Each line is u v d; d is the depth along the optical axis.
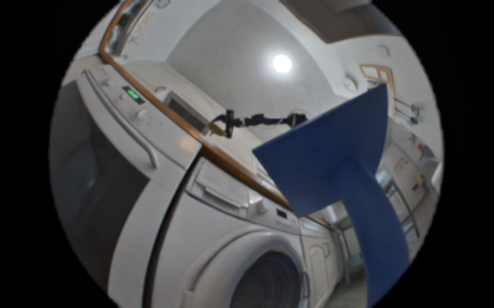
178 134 0.283
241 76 1.421
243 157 1.132
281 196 0.520
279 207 0.494
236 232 0.254
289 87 1.478
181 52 1.113
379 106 0.132
